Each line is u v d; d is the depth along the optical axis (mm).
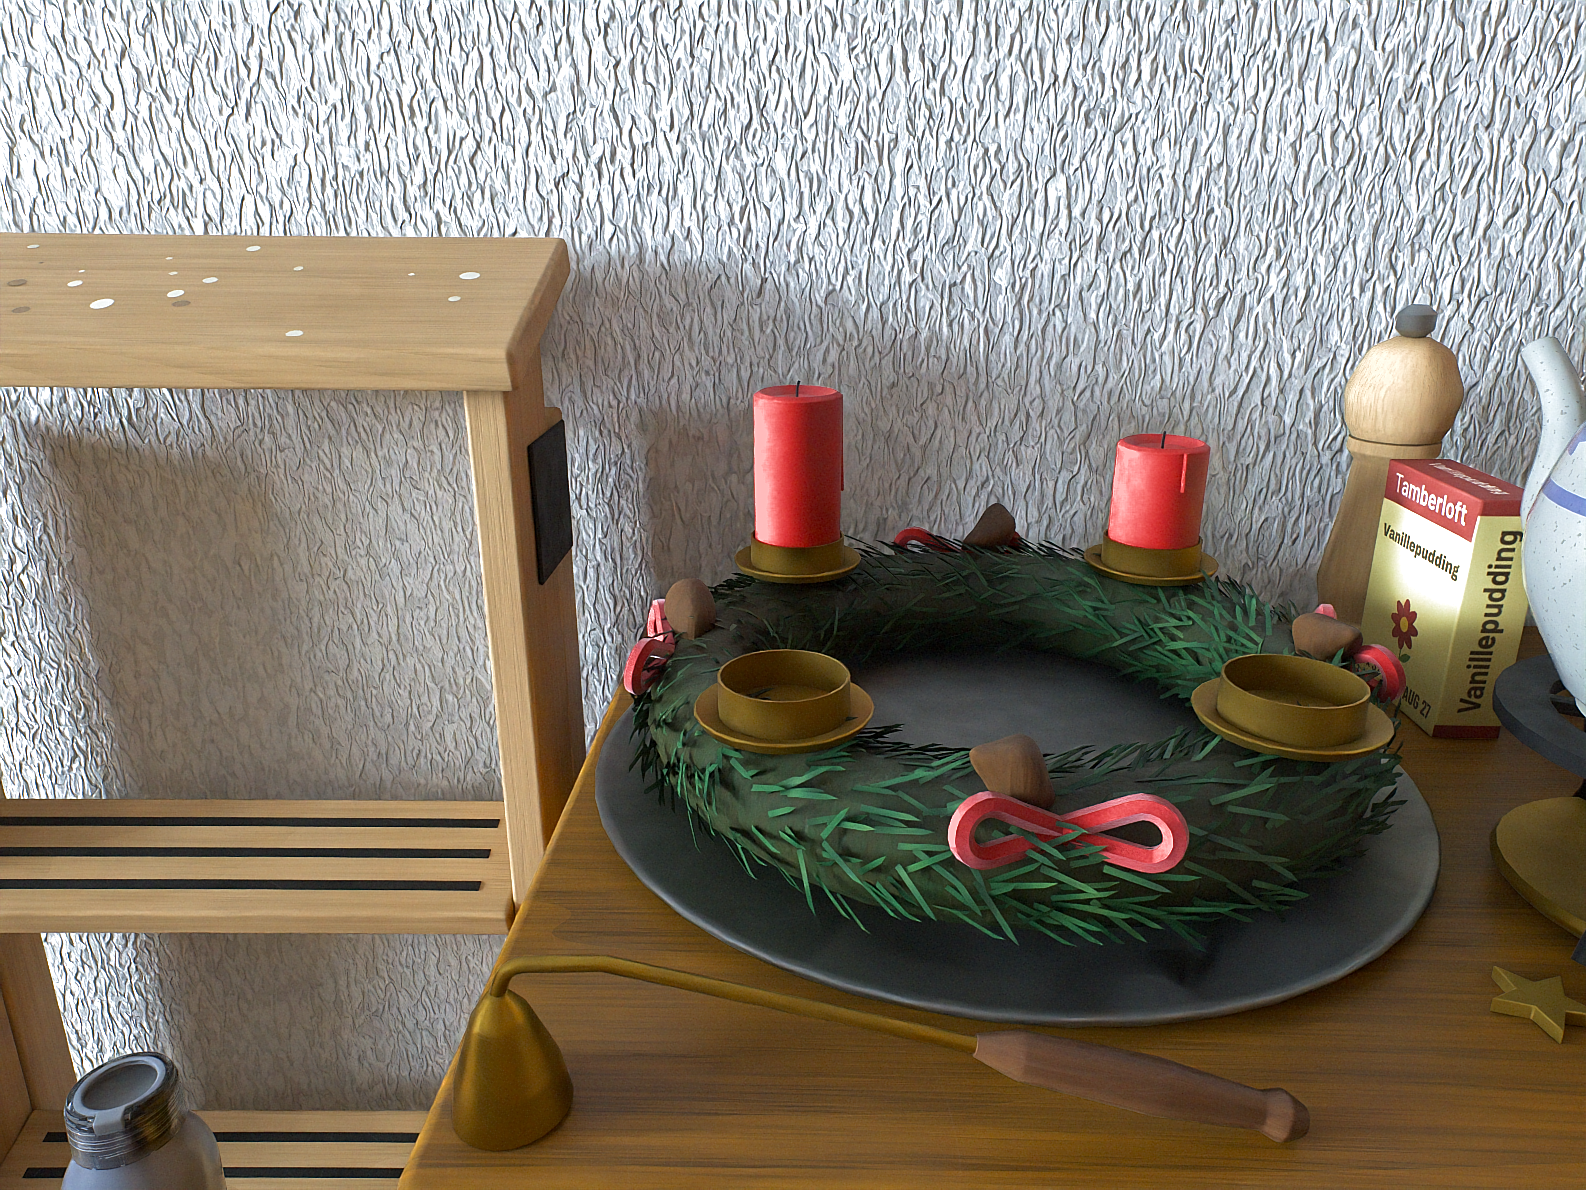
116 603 709
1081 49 591
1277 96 596
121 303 539
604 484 675
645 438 665
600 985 361
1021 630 581
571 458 670
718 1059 330
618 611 702
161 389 664
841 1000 354
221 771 747
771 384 652
